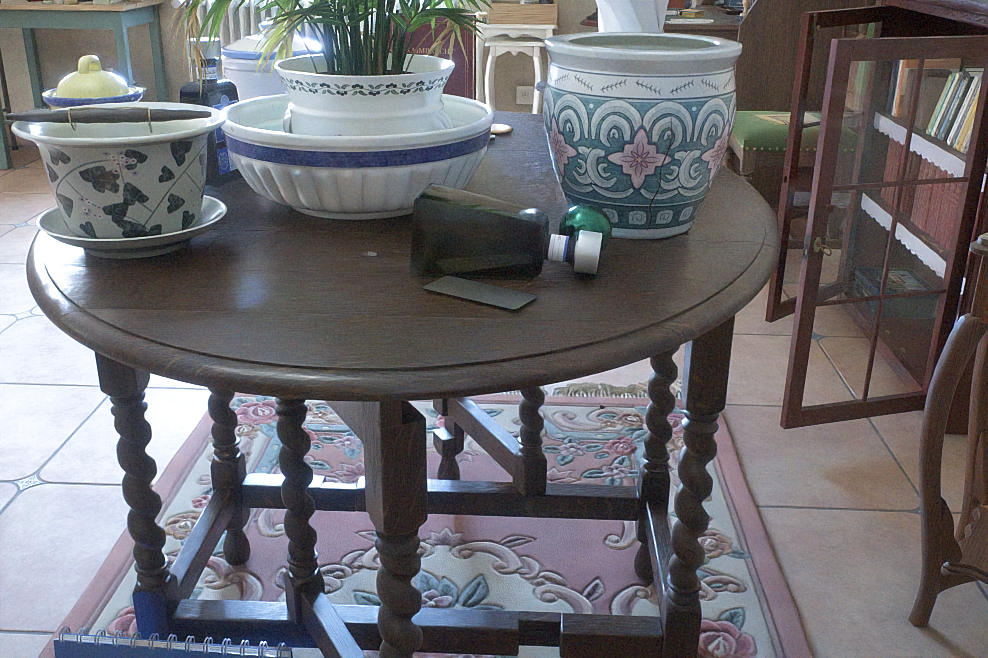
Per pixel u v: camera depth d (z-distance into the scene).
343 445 2.137
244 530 1.836
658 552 1.494
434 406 1.918
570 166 1.065
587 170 1.048
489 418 1.776
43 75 4.848
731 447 2.145
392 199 1.094
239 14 4.550
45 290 0.930
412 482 0.941
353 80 1.060
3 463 2.084
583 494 1.644
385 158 1.053
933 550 1.568
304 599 1.300
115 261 0.995
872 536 1.866
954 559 1.585
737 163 3.572
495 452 1.724
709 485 1.235
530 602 1.647
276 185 1.102
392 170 1.066
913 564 1.785
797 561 1.790
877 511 1.947
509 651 1.340
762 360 2.618
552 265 0.997
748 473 2.077
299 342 0.809
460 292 0.912
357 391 0.754
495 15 4.363
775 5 3.363
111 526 1.872
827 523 1.905
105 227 0.975
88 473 2.050
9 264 3.284
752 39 3.408
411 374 0.763
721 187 1.301
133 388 1.212
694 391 1.180
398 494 0.937
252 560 1.750
